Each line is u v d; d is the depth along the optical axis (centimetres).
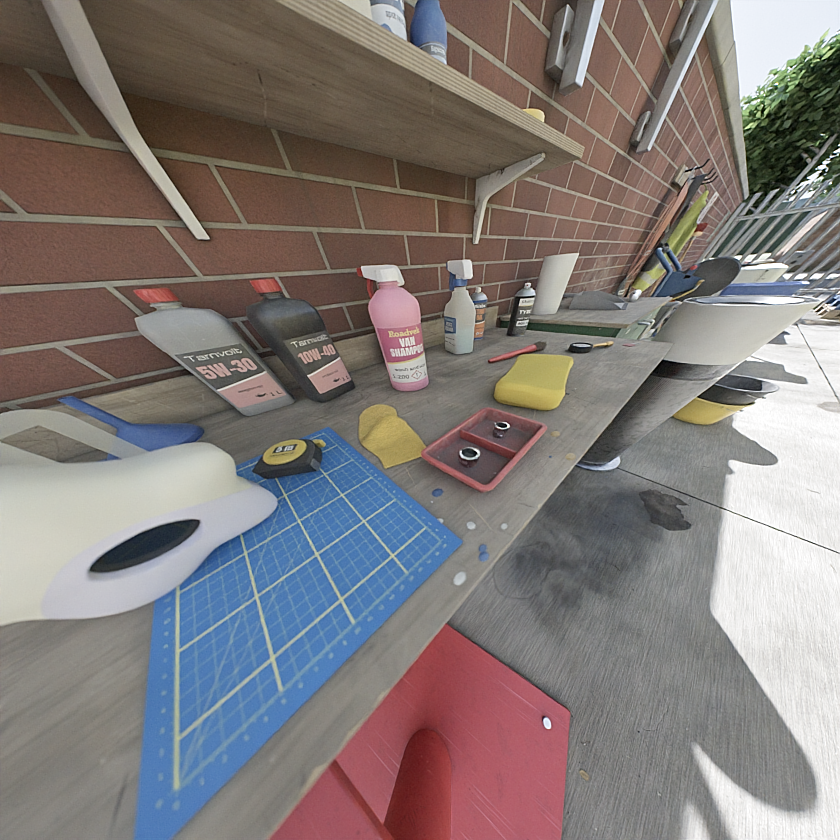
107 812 9.9
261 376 37.3
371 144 35.2
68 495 10.7
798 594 66.7
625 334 79.6
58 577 10.8
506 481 23.8
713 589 69.2
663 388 70.7
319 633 14.3
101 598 12.6
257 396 39.0
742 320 51.9
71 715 12.4
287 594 16.3
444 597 15.6
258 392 38.7
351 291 48.5
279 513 22.2
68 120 22.0
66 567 10.9
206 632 14.8
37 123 21.2
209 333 30.1
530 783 44.8
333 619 14.8
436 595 15.7
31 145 21.6
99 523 11.3
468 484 23.1
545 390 31.6
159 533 14.1
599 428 30.1
